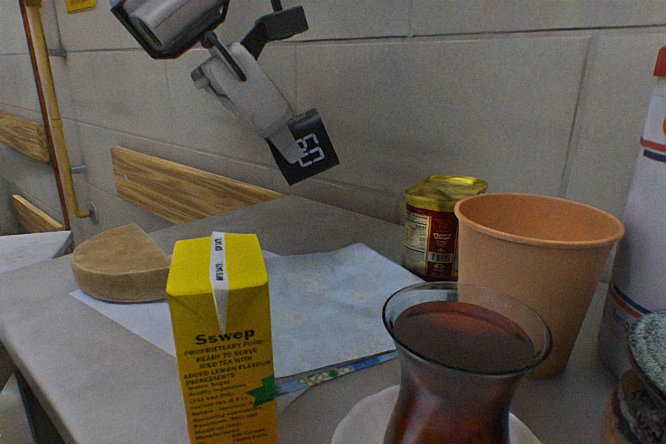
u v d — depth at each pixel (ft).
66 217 4.992
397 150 1.862
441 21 1.595
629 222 0.855
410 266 1.270
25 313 1.107
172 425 0.768
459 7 1.539
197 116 2.858
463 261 0.916
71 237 2.212
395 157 1.878
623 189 1.336
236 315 0.577
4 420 4.030
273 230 1.697
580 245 0.747
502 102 1.518
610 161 1.342
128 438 0.740
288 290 1.209
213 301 0.556
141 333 1.029
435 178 1.447
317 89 2.087
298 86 2.168
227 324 0.579
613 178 1.347
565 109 1.391
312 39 2.033
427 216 1.194
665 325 0.581
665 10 1.171
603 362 0.951
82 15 3.685
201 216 2.958
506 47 1.466
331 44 1.964
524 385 0.878
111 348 0.974
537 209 1.029
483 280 0.862
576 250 0.762
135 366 0.917
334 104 2.038
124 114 3.598
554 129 1.427
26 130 5.392
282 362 0.913
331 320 1.068
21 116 5.726
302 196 2.347
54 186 5.477
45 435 1.424
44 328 1.045
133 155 3.467
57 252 1.981
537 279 0.794
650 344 0.545
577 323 0.855
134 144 3.607
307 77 2.112
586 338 1.036
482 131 1.591
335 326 1.043
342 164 2.095
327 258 1.414
